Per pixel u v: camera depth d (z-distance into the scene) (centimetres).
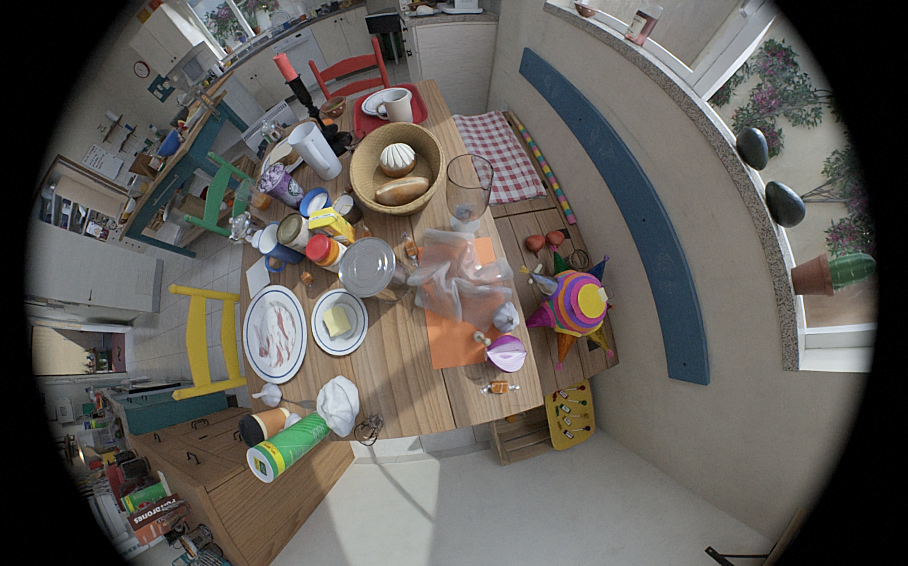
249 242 38.5
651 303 44.1
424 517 49.1
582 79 39.6
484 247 40.2
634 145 35.4
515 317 32.8
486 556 29.5
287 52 109.5
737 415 14.8
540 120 70.1
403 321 37.8
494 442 88.4
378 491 65.1
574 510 37.1
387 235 41.7
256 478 34.8
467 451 89.8
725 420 17.5
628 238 48.7
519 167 76.2
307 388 35.2
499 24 56.5
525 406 33.7
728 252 19.7
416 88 51.8
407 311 38.2
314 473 60.6
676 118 21.1
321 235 32.2
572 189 68.5
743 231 15.5
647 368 46.6
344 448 89.4
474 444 95.2
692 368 28.9
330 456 76.0
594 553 19.8
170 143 39.2
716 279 23.4
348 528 41.6
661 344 41.0
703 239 25.2
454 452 91.2
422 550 34.0
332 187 45.3
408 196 39.2
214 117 60.7
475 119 84.7
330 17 93.3
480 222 41.7
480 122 84.1
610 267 59.6
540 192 72.5
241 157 108.1
